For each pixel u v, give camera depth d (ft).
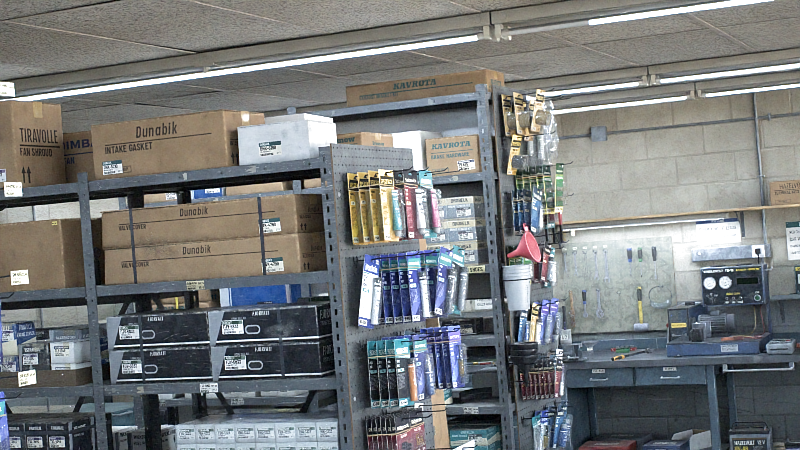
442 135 19.721
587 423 32.349
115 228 14.476
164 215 14.220
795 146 30.694
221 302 20.144
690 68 23.399
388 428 13.392
